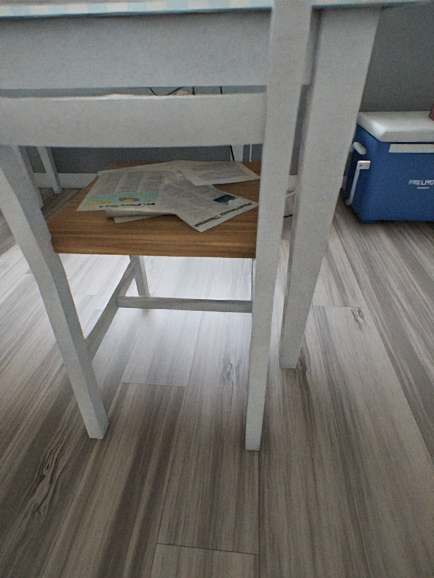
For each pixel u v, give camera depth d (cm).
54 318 54.3
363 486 62.4
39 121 33.6
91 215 55.5
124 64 48.1
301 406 76.3
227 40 45.2
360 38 41.9
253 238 47.8
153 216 54.5
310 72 46.6
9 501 61.6
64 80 50.2
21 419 75.2
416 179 133.5
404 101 154.8
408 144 125.3
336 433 70.9
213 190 63.1
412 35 139.8
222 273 120.7
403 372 83.4
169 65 47.7
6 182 40.1
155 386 81.6
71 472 65.6
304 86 154.9
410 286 112.0
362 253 129.8
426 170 130.9
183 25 44.7
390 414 74.2
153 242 48.0
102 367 86.8
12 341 95.1
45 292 51.7
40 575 52.9
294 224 61.6
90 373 63.9
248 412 62.2
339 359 87.2
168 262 127.6
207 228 50.5
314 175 53.2
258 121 32.8
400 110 157.2
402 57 144.7
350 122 47.8
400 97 154.0
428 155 127.3
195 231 50.0
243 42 45.2
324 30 41.7
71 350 57.8
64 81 50.2
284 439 70.1
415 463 65.6
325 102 46.6
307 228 59.3
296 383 81.4
